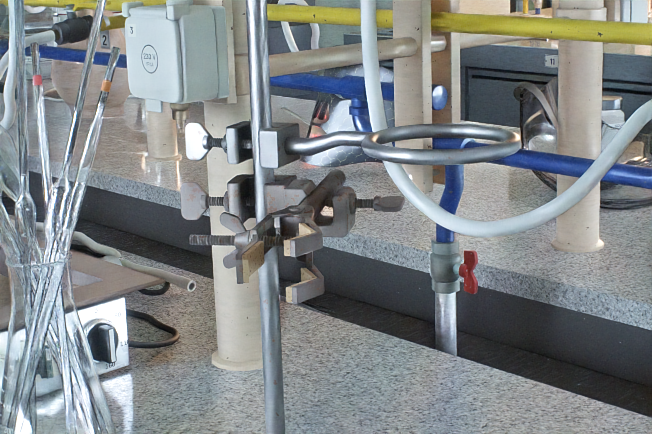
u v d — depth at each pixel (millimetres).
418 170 1372
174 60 1088
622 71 3677
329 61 1253
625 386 1403
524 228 889
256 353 1224
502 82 4061
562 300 1467
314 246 583
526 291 1506
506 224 893
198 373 1214
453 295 1412
